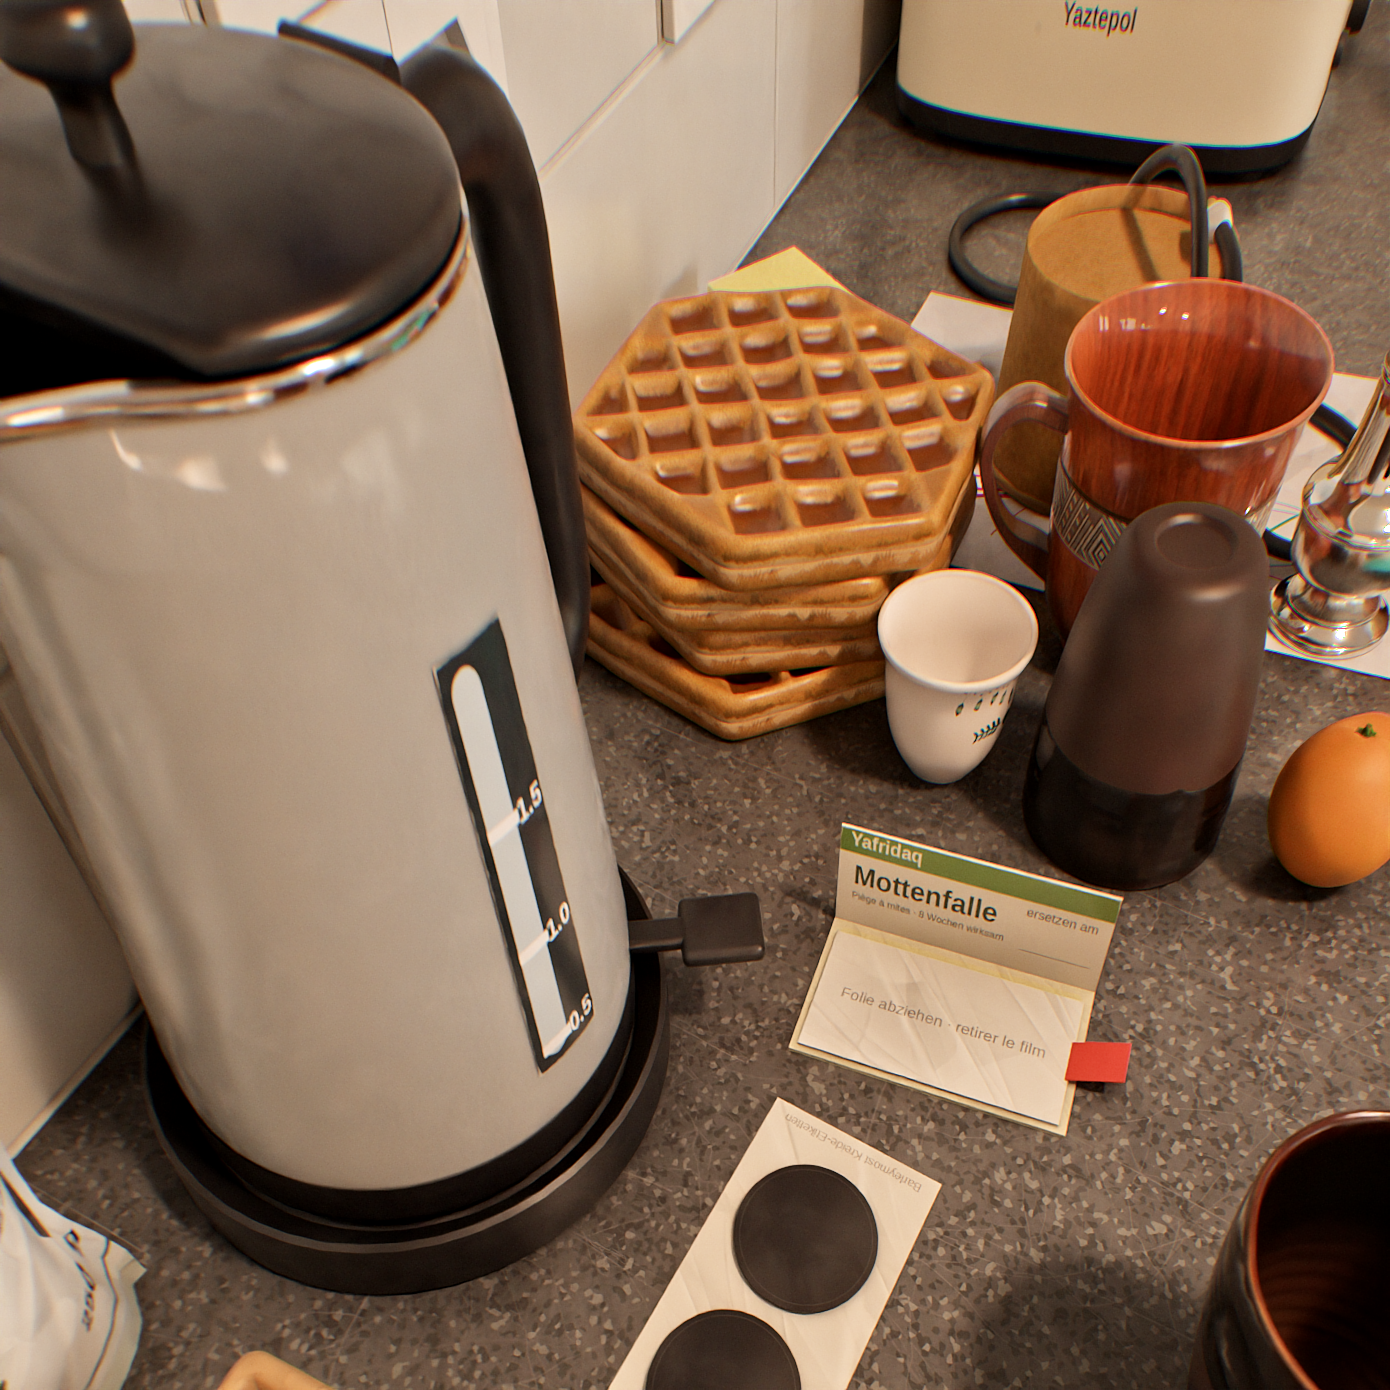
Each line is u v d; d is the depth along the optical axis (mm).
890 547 474
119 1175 402
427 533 261
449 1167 359
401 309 243
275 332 227
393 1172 354
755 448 497
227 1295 379
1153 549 417
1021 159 800
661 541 487
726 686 511
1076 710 444
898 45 888
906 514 482
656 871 479
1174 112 753
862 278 728
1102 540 490
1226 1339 286
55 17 224
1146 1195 398
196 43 271
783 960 454
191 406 228
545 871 327
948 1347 369
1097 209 605
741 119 696
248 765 269
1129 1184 401
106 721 265
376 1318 375
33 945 391
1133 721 429
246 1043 323
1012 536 521
